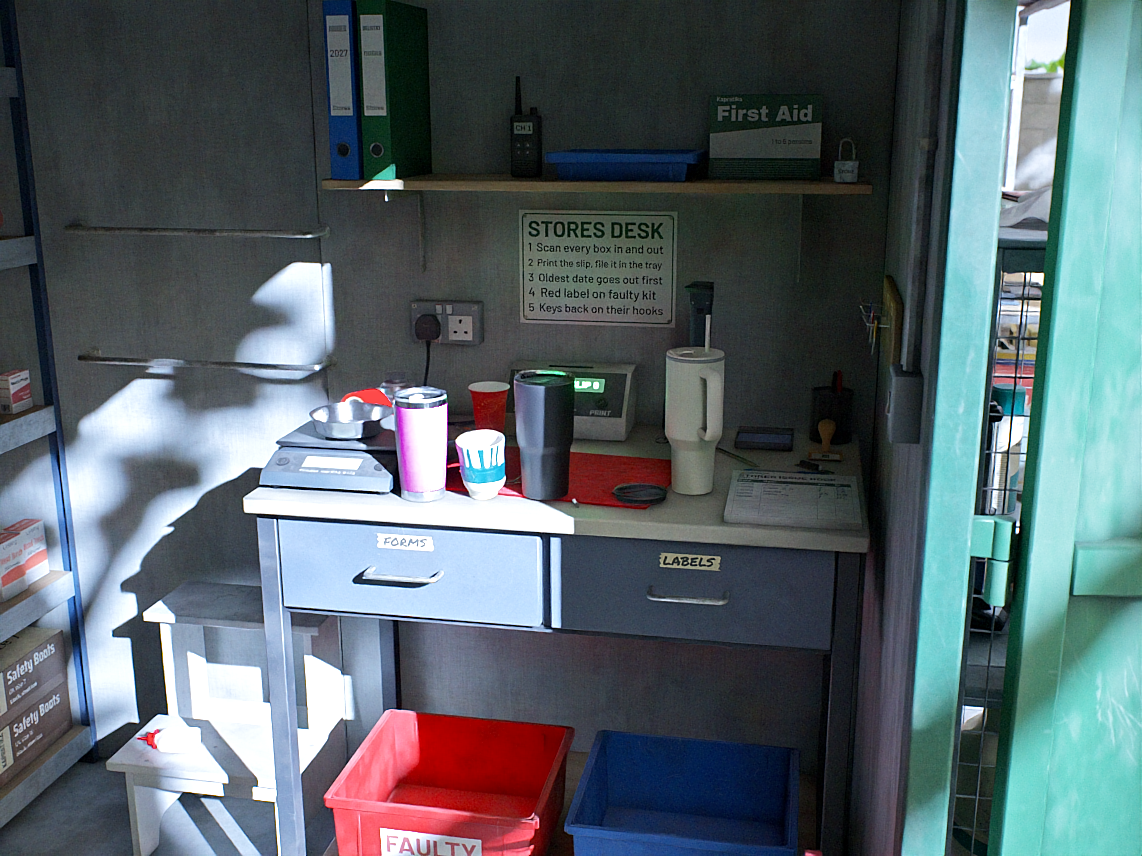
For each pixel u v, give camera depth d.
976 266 1.262
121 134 2.585
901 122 2.050
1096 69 1.212
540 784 2.518
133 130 2.577
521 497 2.034
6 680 2.694
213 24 2.486
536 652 2.700
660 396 2.498
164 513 2.797
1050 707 1.389
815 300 2.388
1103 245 1.256
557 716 2.730
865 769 2.170
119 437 2.770
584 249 2.450
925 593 1.360
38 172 2.644
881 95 2.270
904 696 1.483
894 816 1.540
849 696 1.942
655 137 2.370
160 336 2.686
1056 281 1.269
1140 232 1.273
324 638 2.652
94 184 2.626
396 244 2.527
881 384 2.251
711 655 2.620
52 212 2.662
